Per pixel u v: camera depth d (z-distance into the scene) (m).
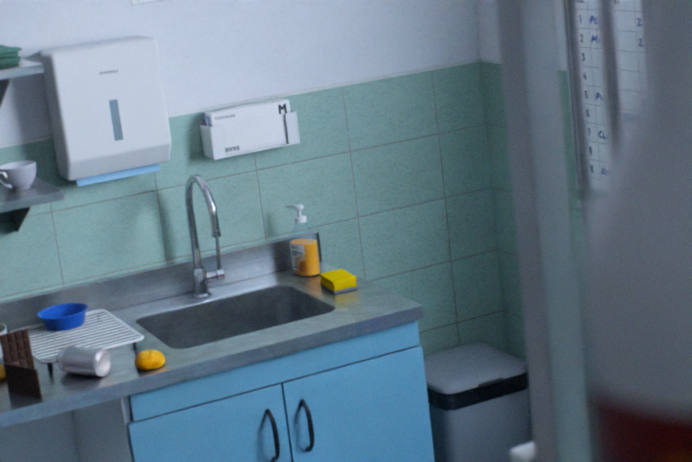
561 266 1.323
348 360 3.511
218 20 3.861
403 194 4.206
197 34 3.840
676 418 0.364
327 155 4.074
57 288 3.776
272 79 3.960
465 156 4.282
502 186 4.283
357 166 4.123
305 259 3.930
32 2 3.627
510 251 4.319
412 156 4.199
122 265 3.848
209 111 3.870
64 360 3.298
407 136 4.181
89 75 3.592
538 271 1.317
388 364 3.562
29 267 3.733
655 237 0.360
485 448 4.007
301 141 4.030
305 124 4.027
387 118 4.142
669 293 0.357
